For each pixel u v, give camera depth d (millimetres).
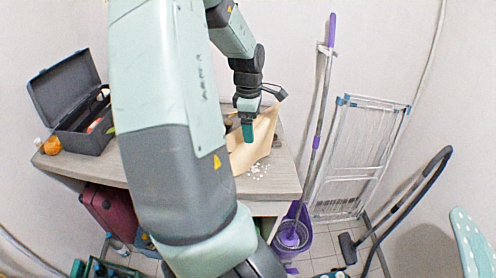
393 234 1026
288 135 1105
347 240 1215
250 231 161
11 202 321
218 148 164
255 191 551
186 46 133
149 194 134
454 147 663
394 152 1178
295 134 1103
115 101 133
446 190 677
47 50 514
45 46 494
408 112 998
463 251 302
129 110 129
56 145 521
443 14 616
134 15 119
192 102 134
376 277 958
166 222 123
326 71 764
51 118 519
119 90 130
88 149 542
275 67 881
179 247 131
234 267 165
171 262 121
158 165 127
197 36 151
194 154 129
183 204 125
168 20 118
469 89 554
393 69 881
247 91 485
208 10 249
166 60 119
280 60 862
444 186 697
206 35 168
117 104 132
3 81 297
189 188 125
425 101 897
